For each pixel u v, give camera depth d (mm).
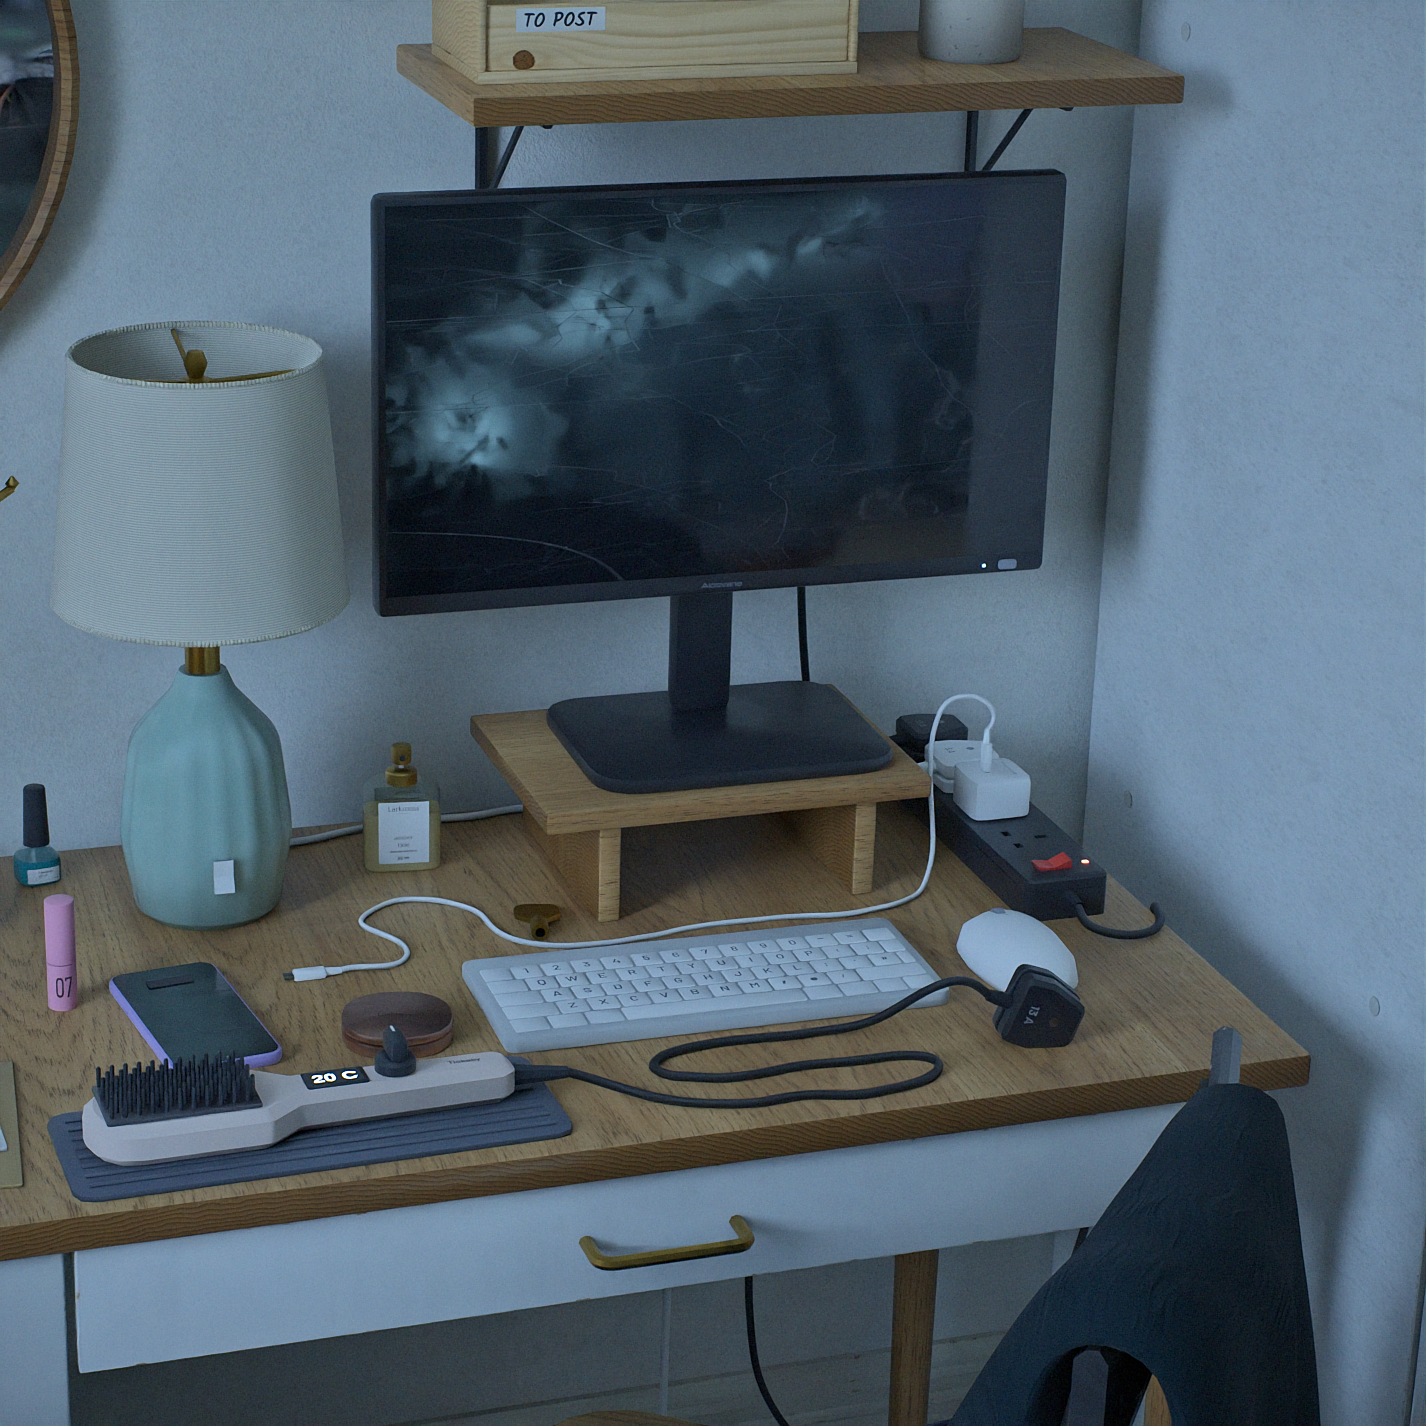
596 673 2578
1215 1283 1793
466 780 2572
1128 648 2626
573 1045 2179
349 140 2380
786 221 2338
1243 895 2479
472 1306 2077
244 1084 2033
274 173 2370
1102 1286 1763
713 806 2357
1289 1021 2428
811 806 2382
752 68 2283
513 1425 2771
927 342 2401
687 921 2371
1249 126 2371
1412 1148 2277
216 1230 1990
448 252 2272
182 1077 2034
